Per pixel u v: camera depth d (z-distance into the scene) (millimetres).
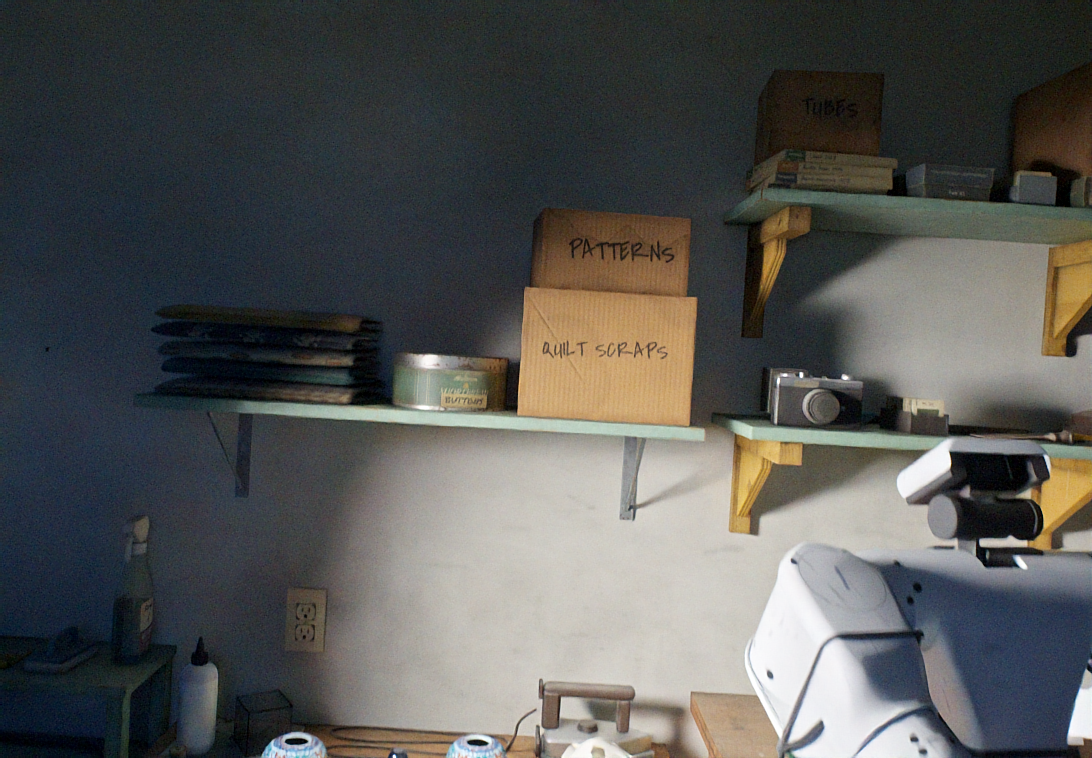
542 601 1673
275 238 1652
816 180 1405
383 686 1674
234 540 1664
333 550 1667
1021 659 898
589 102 1653
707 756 1684
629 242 1443
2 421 1654
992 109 1662
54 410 1654
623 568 1674
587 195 1657
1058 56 1661
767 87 1477
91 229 1647
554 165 1655
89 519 1660
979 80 1661
